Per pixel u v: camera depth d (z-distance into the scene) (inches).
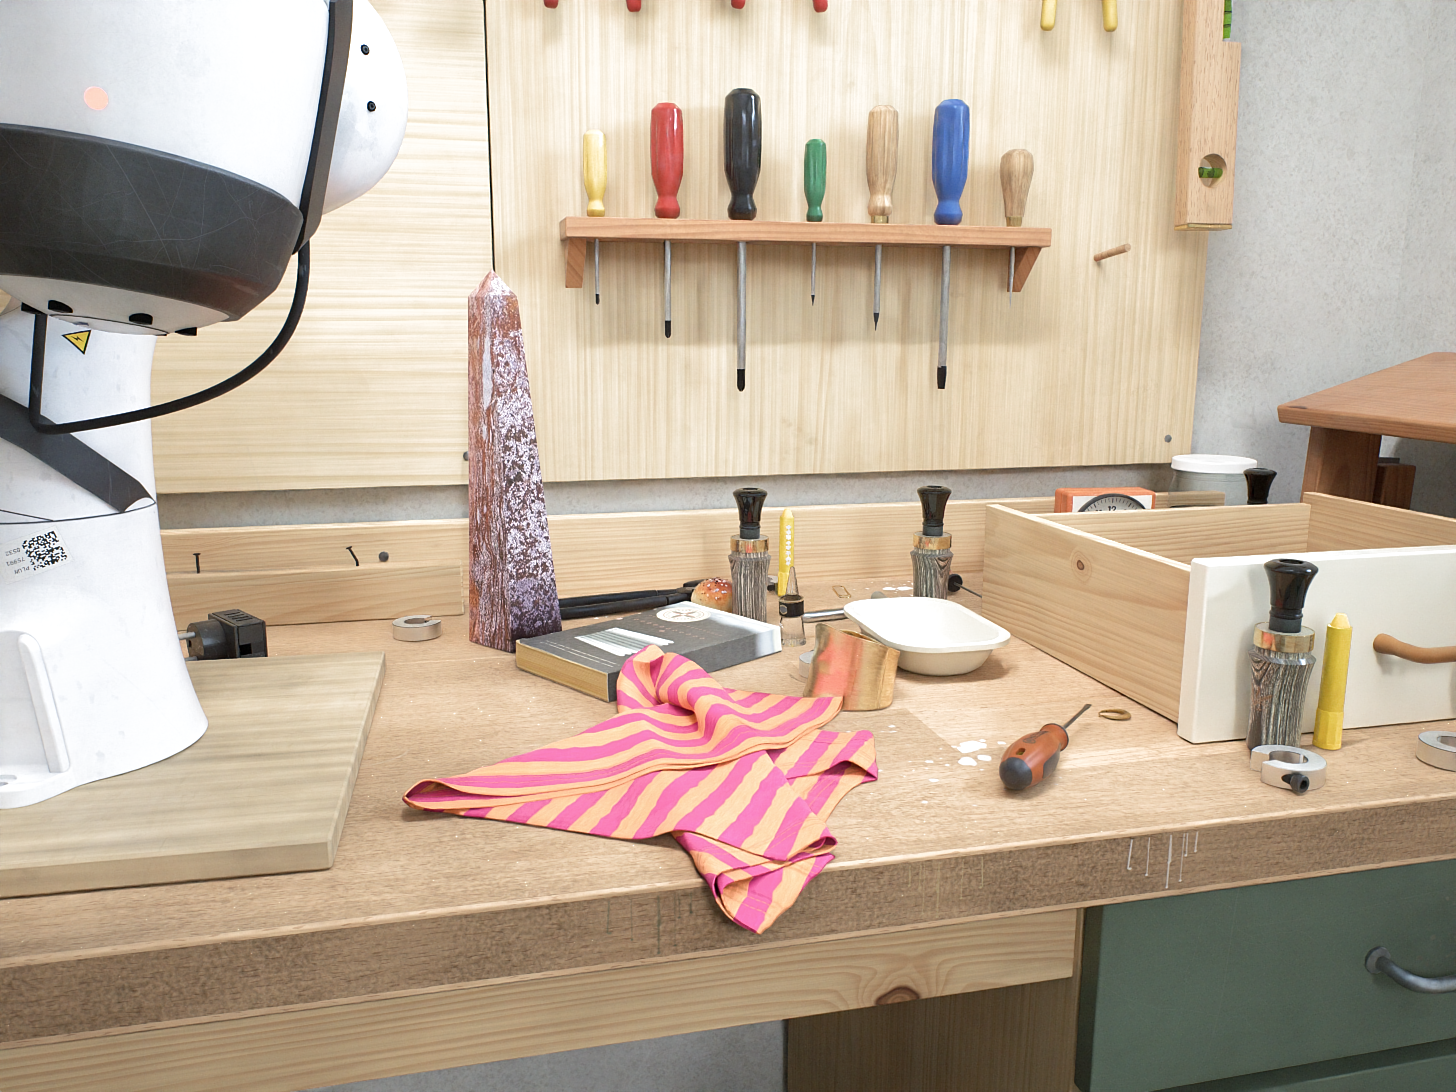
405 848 22.78
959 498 48.04
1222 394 50.11
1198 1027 26.10
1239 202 48.51
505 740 28.62
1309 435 51.59
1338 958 26.72
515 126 40.16
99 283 12.79
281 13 13.28
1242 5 46.82
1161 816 24.35
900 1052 36.97
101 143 12.15
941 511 38.94
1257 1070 26.78
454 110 39.58
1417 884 26.86
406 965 20.45
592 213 40.02
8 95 12.06
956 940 25.25
